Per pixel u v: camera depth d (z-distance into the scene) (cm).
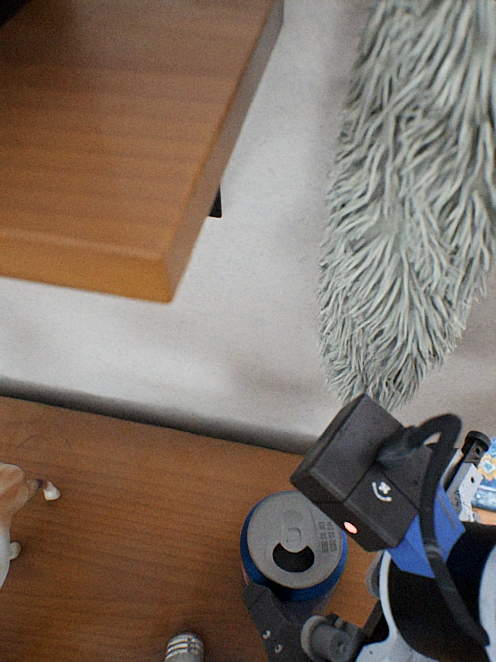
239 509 44.9
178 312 39.0
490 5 13.9
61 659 38.9
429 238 19.3
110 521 44.5
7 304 43.1
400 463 19.9
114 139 14.6
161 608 40.7
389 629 24.5
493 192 18.1
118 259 12.4
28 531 44.2
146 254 12.1
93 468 47.3
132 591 41.4
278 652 25.5
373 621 24.4
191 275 35.5
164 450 48.2
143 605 40.8
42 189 13.4
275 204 29.4
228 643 39.3
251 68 17.5
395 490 20.4
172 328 40.7
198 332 40.4
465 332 34.0
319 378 41.7
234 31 18.1
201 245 33.1
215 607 40.7
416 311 22.7
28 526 44.4
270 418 48.4
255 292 35.4
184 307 38.4
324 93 24.0
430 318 22.7
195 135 14.7
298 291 34.4
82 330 43.7
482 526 22.2
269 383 43.8
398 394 28.6
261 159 27.3
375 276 21.6
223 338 40.3
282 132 25.9
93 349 45.7
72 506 45.3
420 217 18.5
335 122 24.9
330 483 19.8
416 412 42.4
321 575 30.8
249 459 47.5
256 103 25.1
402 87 16.4
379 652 22.9
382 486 20.2
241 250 32.7
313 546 31.7
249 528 32.2
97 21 18.6
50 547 43.4
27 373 51.9
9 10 18.5
